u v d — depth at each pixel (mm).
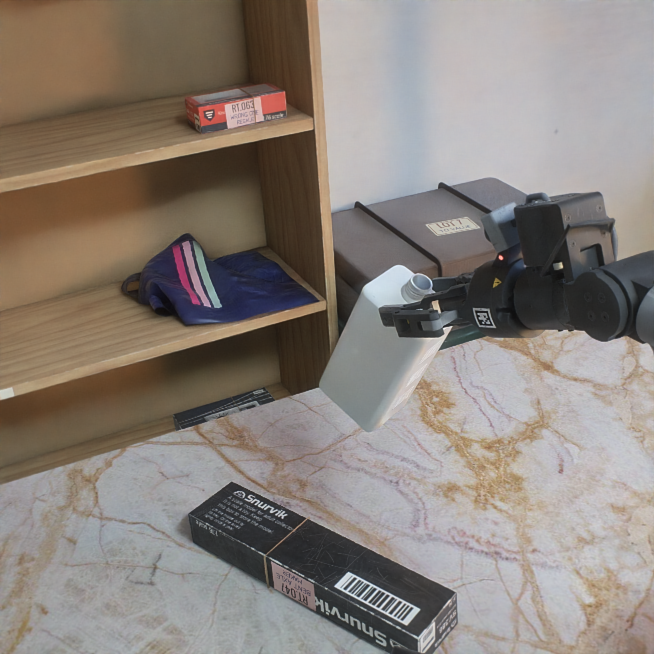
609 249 769
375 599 963
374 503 1172
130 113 1586
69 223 1692
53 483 1250
